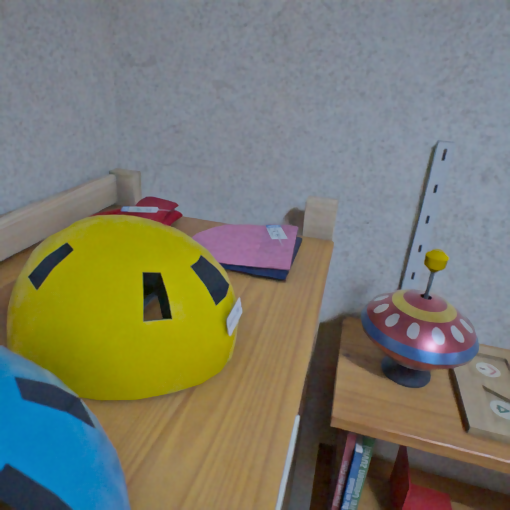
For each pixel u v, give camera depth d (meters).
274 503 0.255
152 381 0.317
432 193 0.636
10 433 0.167
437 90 0.595
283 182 0.710
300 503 0.996
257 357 0.381
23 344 0.330
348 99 0.632
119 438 0.291
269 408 0.325
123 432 0.296
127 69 0.712
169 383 0.323
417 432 0.517
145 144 0.756
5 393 0.181
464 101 0.591
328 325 0.790
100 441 0.205
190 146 0.733
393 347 0.535
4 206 0.541
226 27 0.643
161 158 0.757
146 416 0.310
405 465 0.708
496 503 0.781
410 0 0.564
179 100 0.707
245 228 0.629
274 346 0.397
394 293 0.598
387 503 0.767
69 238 0.338
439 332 0.528
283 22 0.618
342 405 0.550
